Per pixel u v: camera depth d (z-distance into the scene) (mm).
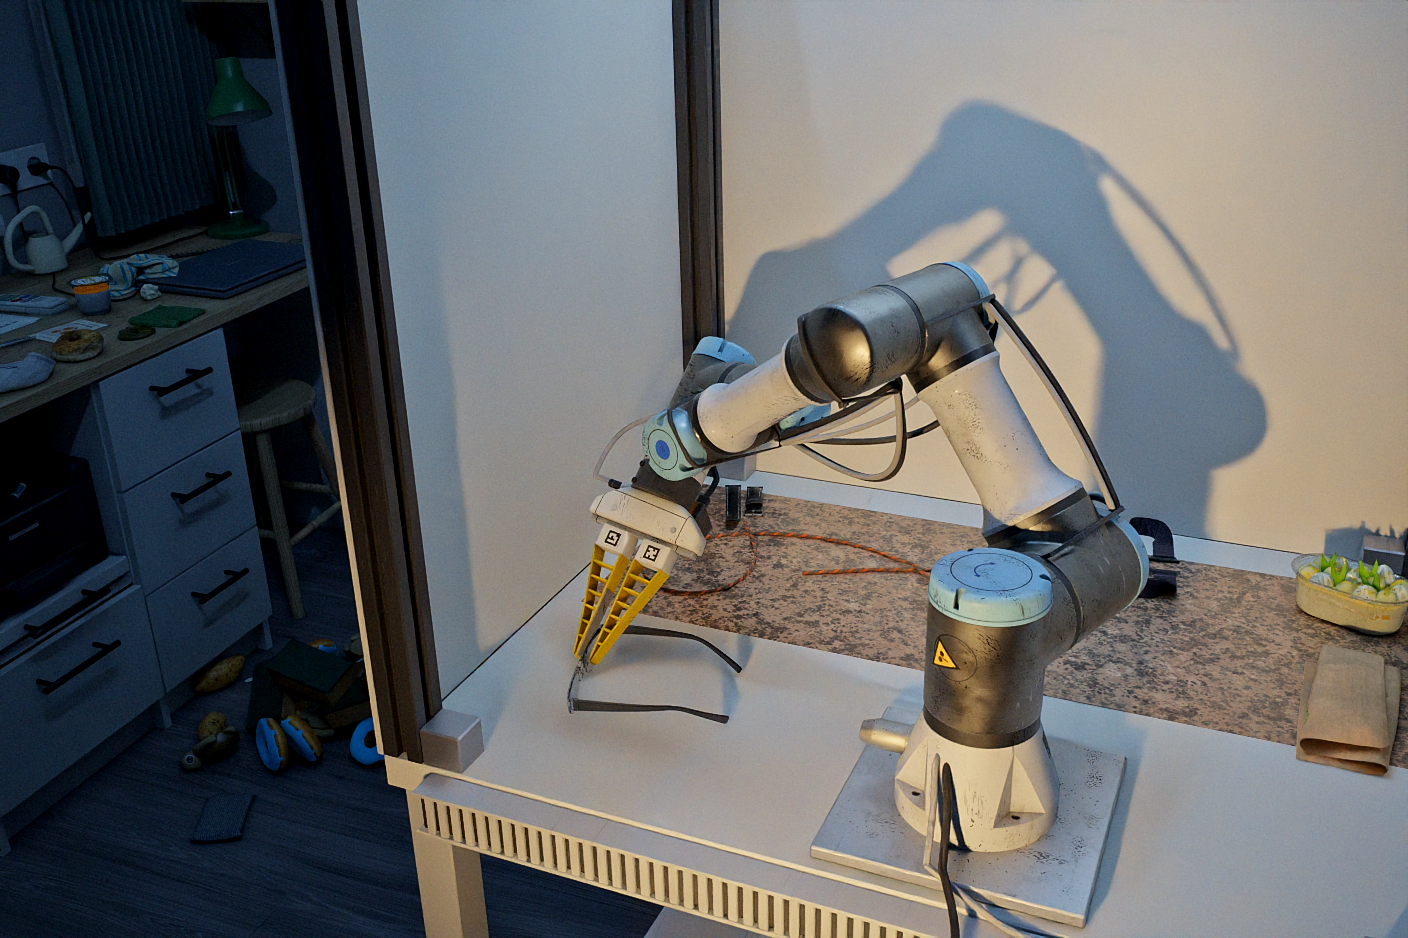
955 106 1448
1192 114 1357
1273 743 1170
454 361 1199
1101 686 1255
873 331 1027
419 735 1161
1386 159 1303
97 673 2444
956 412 1097
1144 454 1511
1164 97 1361
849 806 1088
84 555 2418
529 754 1182
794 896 1016
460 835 1141
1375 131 1298
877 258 1548
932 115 1461
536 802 1126
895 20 1438
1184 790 1114
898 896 1014
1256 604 1384
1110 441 1521
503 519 1317
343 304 1021
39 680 2313
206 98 3196
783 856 1053
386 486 1065
